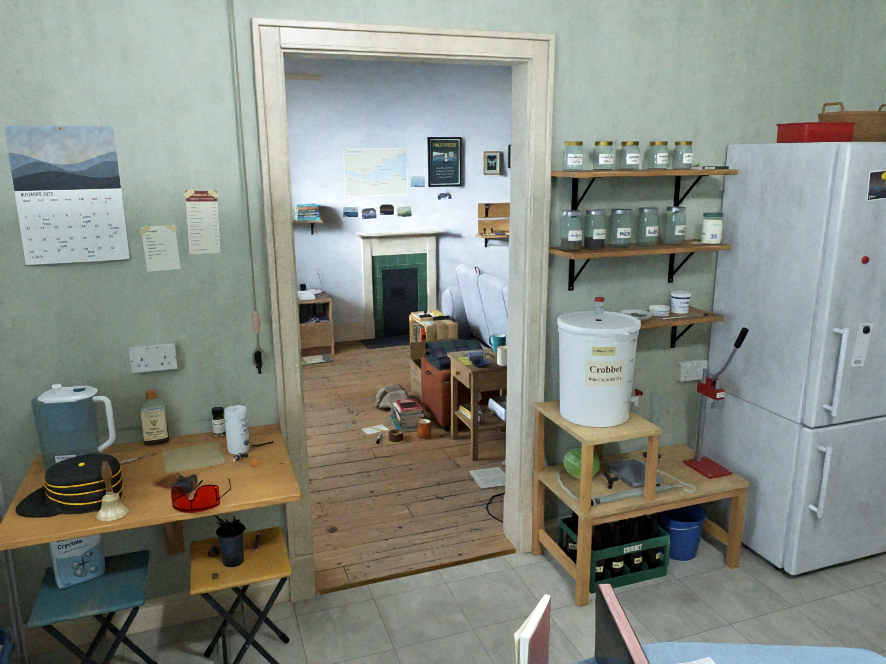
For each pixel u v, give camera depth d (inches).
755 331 113.60
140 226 89.36
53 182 84.85
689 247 108.70
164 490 81.37
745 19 112.43
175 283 92.40
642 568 113.82
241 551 86.73
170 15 85.03
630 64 107.39
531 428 115.99
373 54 94.12
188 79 87.31
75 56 82.70
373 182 249.06
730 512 123.04
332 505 137.72
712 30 110.86
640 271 116.87
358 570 116.14
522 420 115.77
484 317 199.41
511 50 99.81
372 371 222.57
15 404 89.25
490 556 119.65
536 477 116.59
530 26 100.63
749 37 113.47
